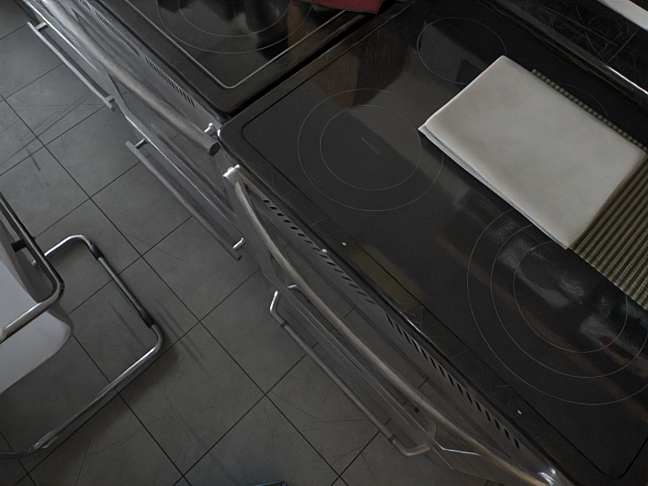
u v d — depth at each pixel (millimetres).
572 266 630
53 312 937
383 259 626
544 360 576
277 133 706
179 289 1541
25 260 1029
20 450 1268
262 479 1317
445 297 607
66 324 1014
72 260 1572
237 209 1173
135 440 1349
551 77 769
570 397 559
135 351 1454
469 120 705
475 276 620
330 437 1368
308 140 703
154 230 1627
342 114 725
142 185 1699
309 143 701
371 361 665
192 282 1552
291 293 1195
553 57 788
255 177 680
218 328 1491
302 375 1439
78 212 1647
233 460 1335
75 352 1447
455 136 680
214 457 1337
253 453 1344
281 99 734
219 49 774
